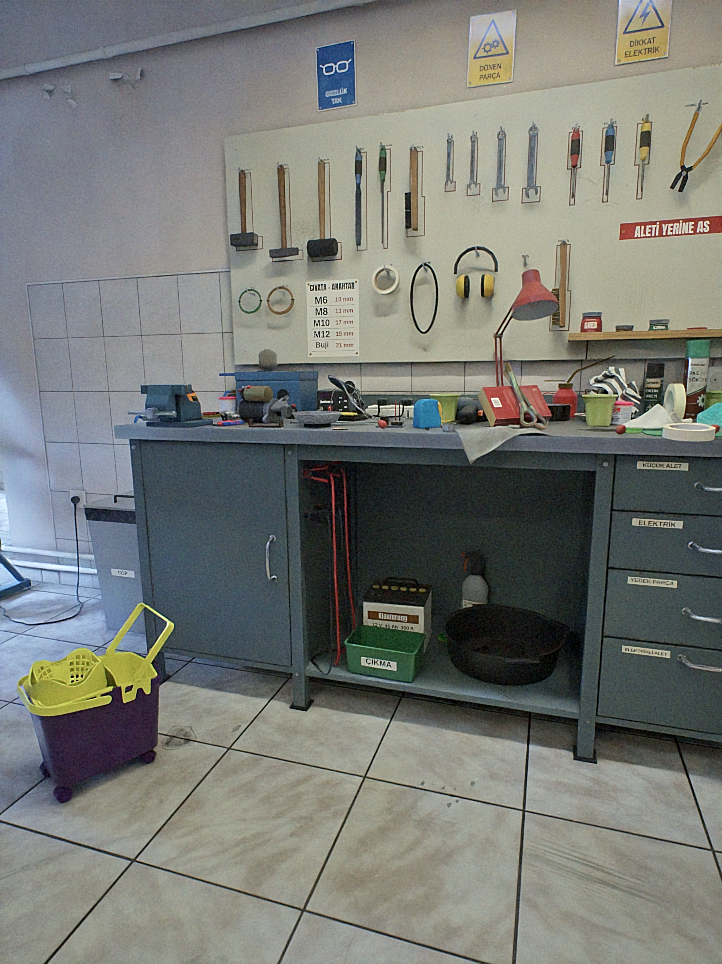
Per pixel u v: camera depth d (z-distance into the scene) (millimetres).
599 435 1405
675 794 1443
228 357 2416
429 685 1709
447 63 1965
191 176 2321
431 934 1091
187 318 2442
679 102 1761
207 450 1760
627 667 1495
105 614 2392
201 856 1272
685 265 1833
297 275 2227
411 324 2128
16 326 2723
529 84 1903
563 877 1210
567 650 1913
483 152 1951
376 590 1972
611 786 1473
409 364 2190
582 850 1278
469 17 1921
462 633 1978
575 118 1852
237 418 2038
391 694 1905
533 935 1087
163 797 1450
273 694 1909
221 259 2346
